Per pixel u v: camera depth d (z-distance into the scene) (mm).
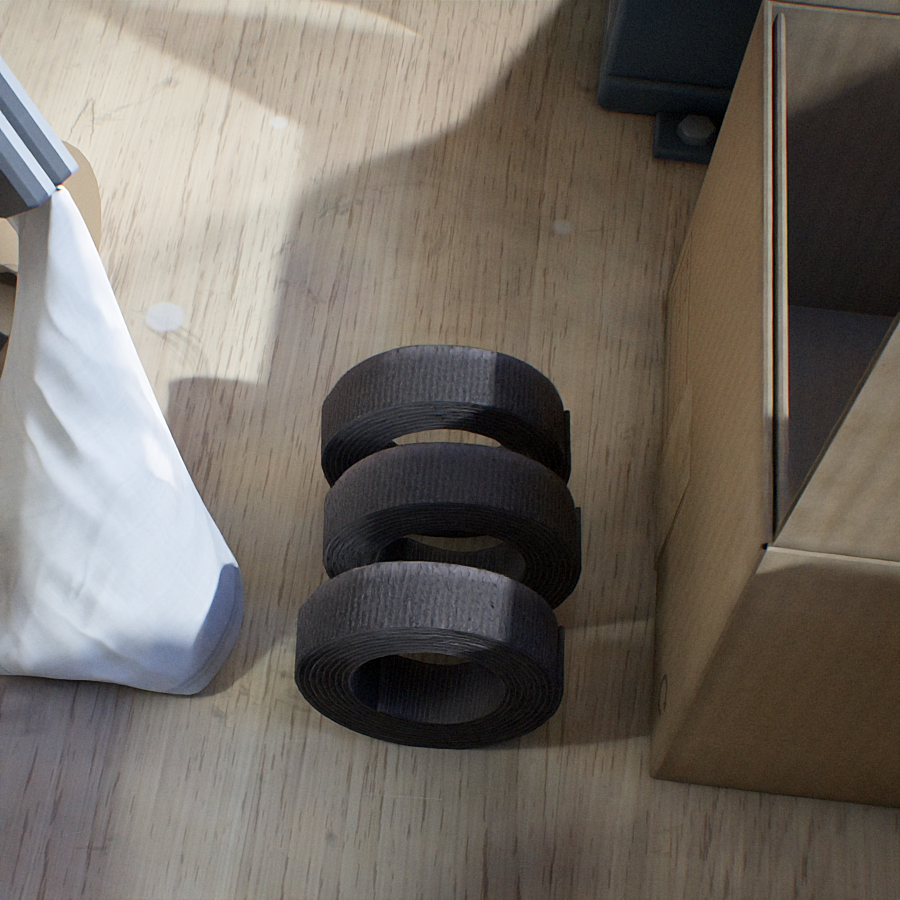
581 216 723
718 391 556
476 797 589
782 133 546
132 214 713
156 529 556
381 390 579
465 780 592
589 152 742
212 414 664
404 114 748
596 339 691
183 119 741
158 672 587
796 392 676
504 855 579
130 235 707
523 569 585
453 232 715
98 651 576
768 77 557
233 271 700
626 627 625
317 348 682
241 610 607
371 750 596
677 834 585
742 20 703
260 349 681
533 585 591
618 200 728
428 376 576
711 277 596
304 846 577
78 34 764
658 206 728
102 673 582
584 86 761
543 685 554
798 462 659
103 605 564
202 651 591
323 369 677
